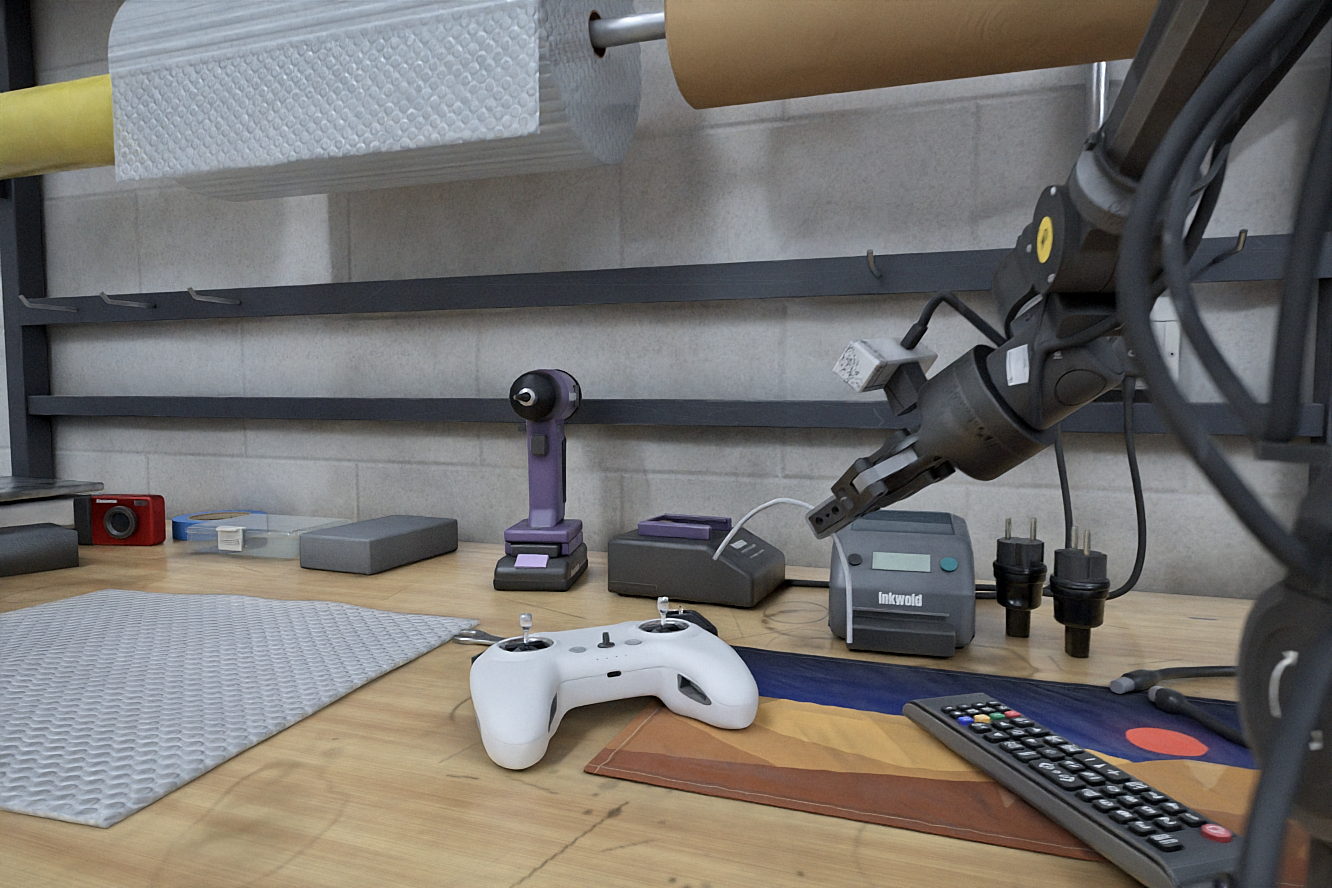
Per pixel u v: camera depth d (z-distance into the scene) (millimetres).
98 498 1074
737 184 957
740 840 376
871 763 451
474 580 885
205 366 1249
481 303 1026
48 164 1042
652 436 1012
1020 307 509
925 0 643
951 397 503
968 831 382
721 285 921
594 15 802
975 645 663
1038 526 872
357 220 1139
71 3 1295
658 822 392
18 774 437
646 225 998
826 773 439
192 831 383
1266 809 162
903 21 655
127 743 471
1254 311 795
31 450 1332
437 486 1122
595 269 1024
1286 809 162
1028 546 667
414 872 351
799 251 938
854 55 684
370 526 987
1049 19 629
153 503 1071
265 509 1226
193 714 505
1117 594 778
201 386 1254
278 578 893
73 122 977
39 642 662
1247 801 410
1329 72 764
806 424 905
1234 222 796
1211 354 259
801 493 954
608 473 1035
